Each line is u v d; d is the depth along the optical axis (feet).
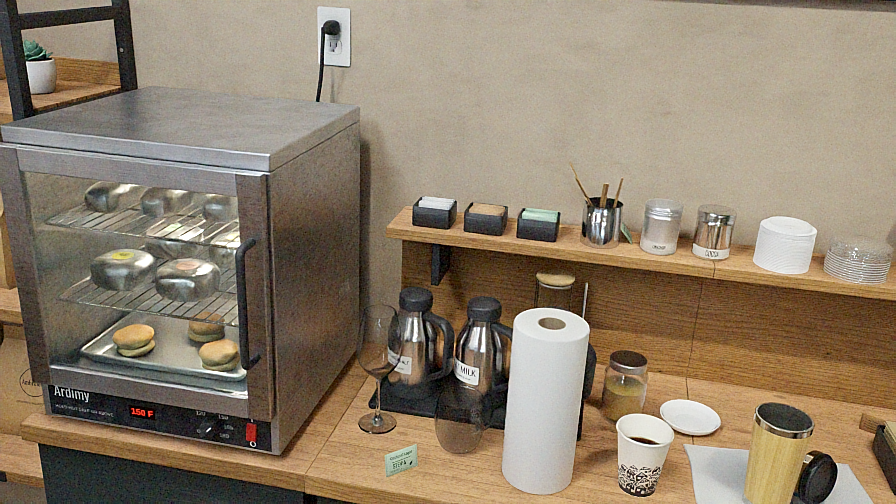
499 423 4.749
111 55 5.685
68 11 4.944
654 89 4.927
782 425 4.178
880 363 5.115
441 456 4.482
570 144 5.161
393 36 5.180
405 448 4.323
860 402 5.233
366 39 5.227
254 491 4.706
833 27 4.594
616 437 4.741
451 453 4.513
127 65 5.585
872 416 4.870
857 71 4.645
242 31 5.402
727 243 4.782
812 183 4.911
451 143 5.340
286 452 4.669
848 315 5.055
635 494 4.232
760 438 4.018
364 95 5.362
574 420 4.119
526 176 5.301
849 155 4.809
